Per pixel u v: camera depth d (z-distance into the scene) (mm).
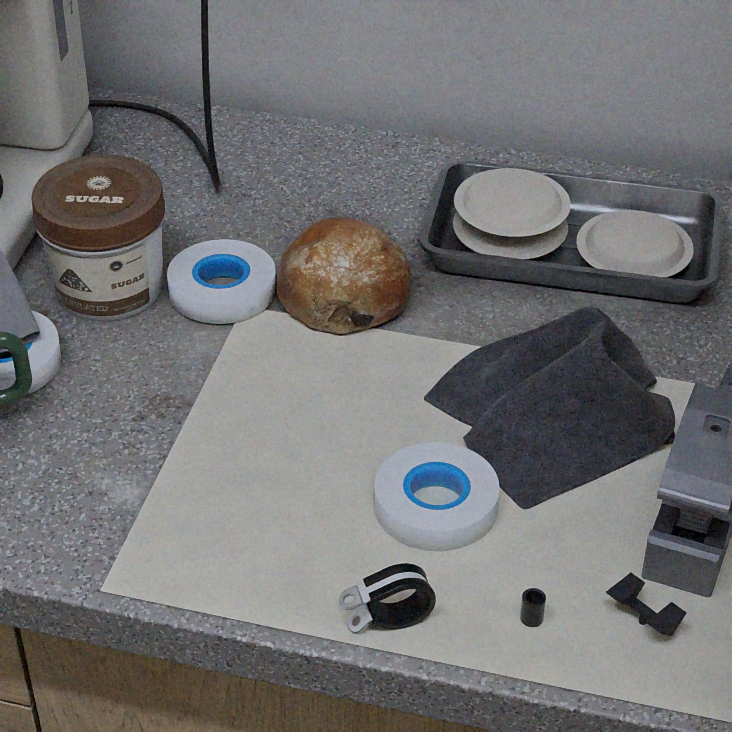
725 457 1006
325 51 1443
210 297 1235
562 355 1139
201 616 1029
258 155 1415
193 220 1344
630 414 1125
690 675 994
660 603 1036
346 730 1118
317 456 1136
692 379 1198
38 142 1341
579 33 1367
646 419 1126
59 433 1154
